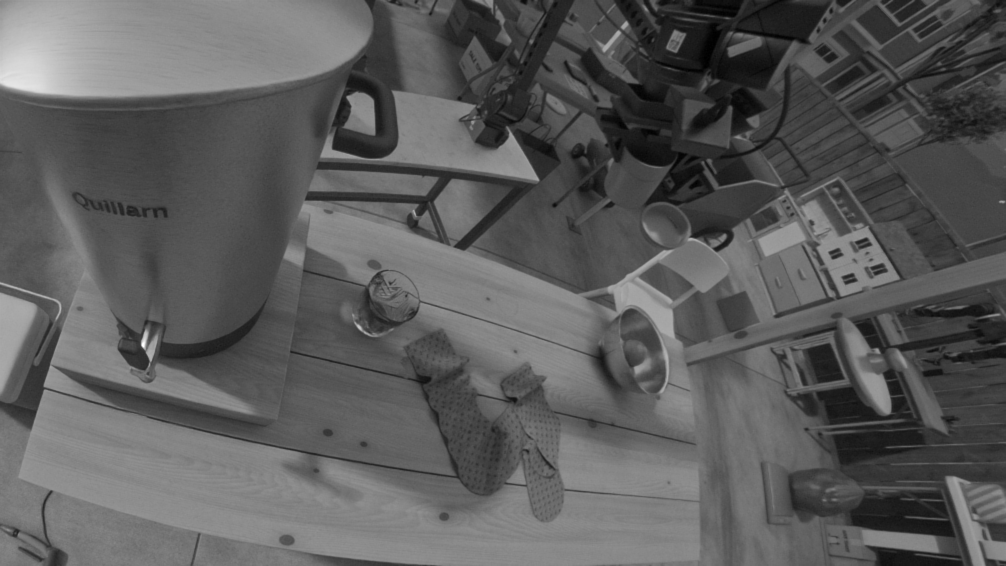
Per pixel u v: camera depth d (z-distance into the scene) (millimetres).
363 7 144
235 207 192
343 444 522
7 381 961
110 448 513
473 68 1983
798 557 938
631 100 225
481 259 635
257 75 117
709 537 1057
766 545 996
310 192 1374
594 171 1370
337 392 547
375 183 1665
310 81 123
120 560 1129
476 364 565
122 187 167
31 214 1559
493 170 827
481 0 2719
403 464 512
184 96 114
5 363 973
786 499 1042
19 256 1488
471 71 2013
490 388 552
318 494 498
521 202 1702
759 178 1053
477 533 474
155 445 517
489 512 485
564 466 505
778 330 359
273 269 324
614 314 612
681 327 1497
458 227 1606
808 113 1342
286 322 489
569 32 1263
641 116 219
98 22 116
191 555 1144
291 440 523
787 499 1042
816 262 1274
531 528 472
